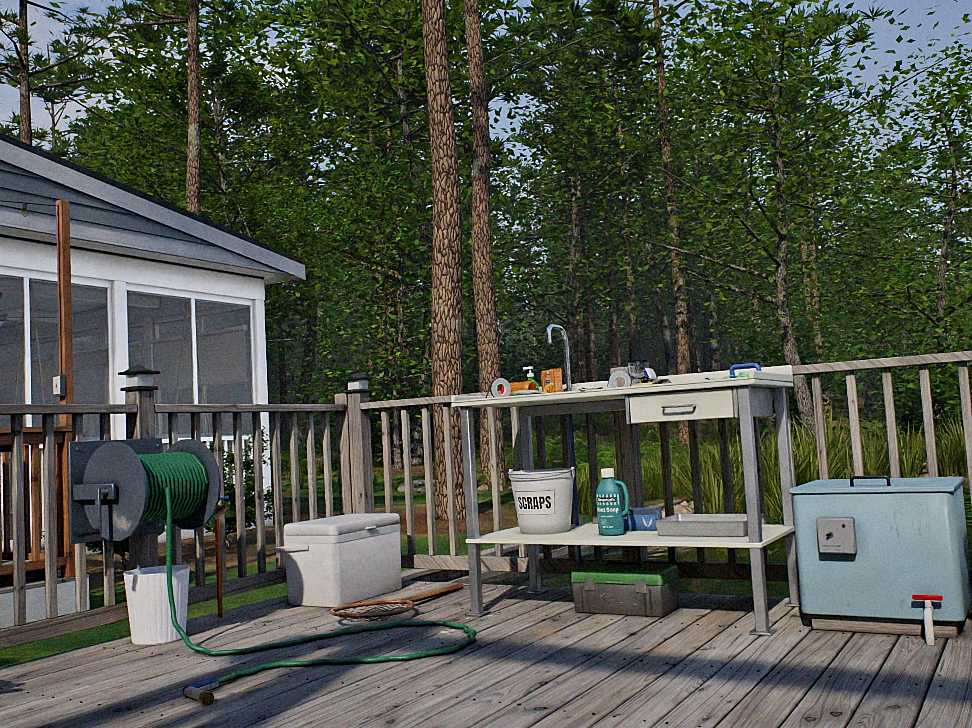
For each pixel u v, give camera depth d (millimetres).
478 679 2792
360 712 2520
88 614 3577
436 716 2444
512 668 2900
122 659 3344
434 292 10949
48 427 3504
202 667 3150
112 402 8676
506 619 3672
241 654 3316
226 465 8721
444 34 11260
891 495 3049
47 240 8137
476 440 26236
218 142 20271
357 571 4281
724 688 2550
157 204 8899
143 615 3561
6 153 7588
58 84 21262
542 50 35578
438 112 11117
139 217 8709
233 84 20602
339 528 4196
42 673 3193
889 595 3041
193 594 4020
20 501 3383
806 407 18559
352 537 4265
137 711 2652
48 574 3459
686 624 3396
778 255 19565
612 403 4045
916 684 2482
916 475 16564
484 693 2636
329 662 3079
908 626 3035
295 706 2620
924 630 3009
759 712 2325
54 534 3487
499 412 15713
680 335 21689
